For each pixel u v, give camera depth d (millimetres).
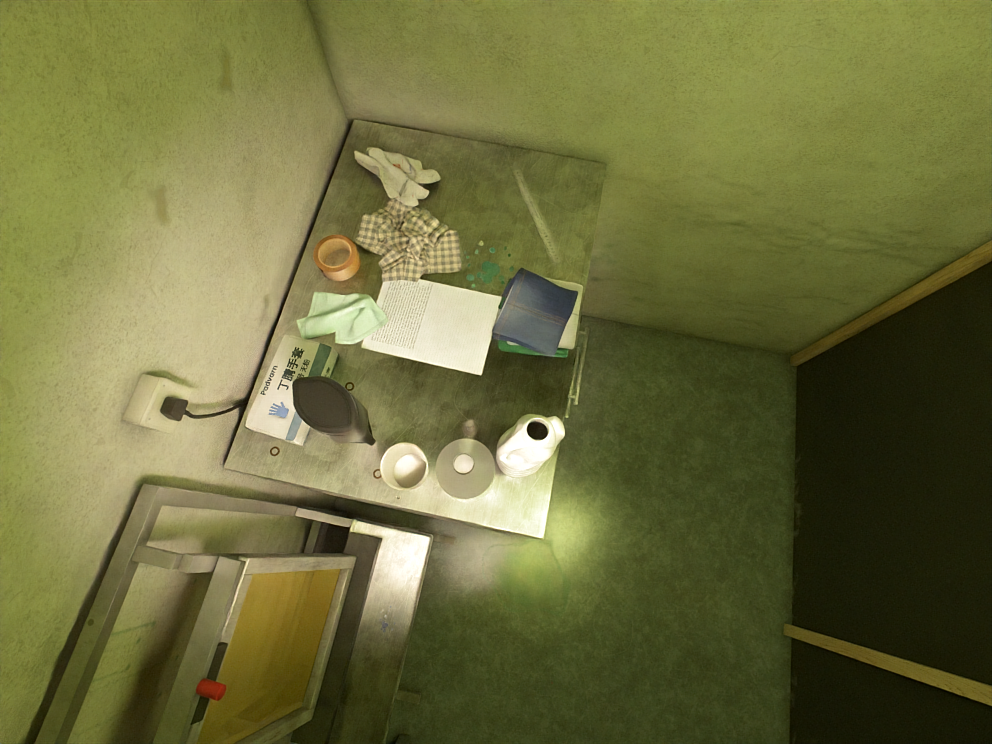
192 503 992
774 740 1856
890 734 1437
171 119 839
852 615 1671
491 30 1135
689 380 2290
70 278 715
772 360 2323
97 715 948
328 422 873
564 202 1359
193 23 844
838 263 1645
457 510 1106
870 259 1594
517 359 1217
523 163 1398
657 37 1072
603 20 1062
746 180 1394
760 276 1803
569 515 2101
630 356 2325
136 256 823
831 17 965
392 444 1151
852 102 1117
